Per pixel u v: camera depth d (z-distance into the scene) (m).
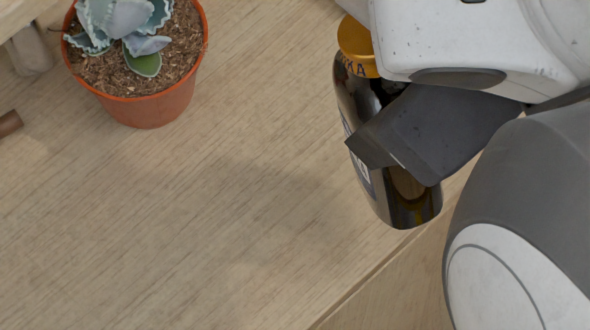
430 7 0.467
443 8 0.467
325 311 0.801
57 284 0.808
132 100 0.781
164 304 0.803
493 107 0.541
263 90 0.858
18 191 0.833
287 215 0.824
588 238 0.342
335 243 0.817
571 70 0.465
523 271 0.353
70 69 0.786
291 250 0.815
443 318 1.118
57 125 0.850
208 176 0.835
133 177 0.836
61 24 0.879
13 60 0.844
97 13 0.768
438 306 1.062
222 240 0.818
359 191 0.830
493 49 0.465
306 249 0.815
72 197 0.831
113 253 0.816
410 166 0.558
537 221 0.351
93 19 0.765
